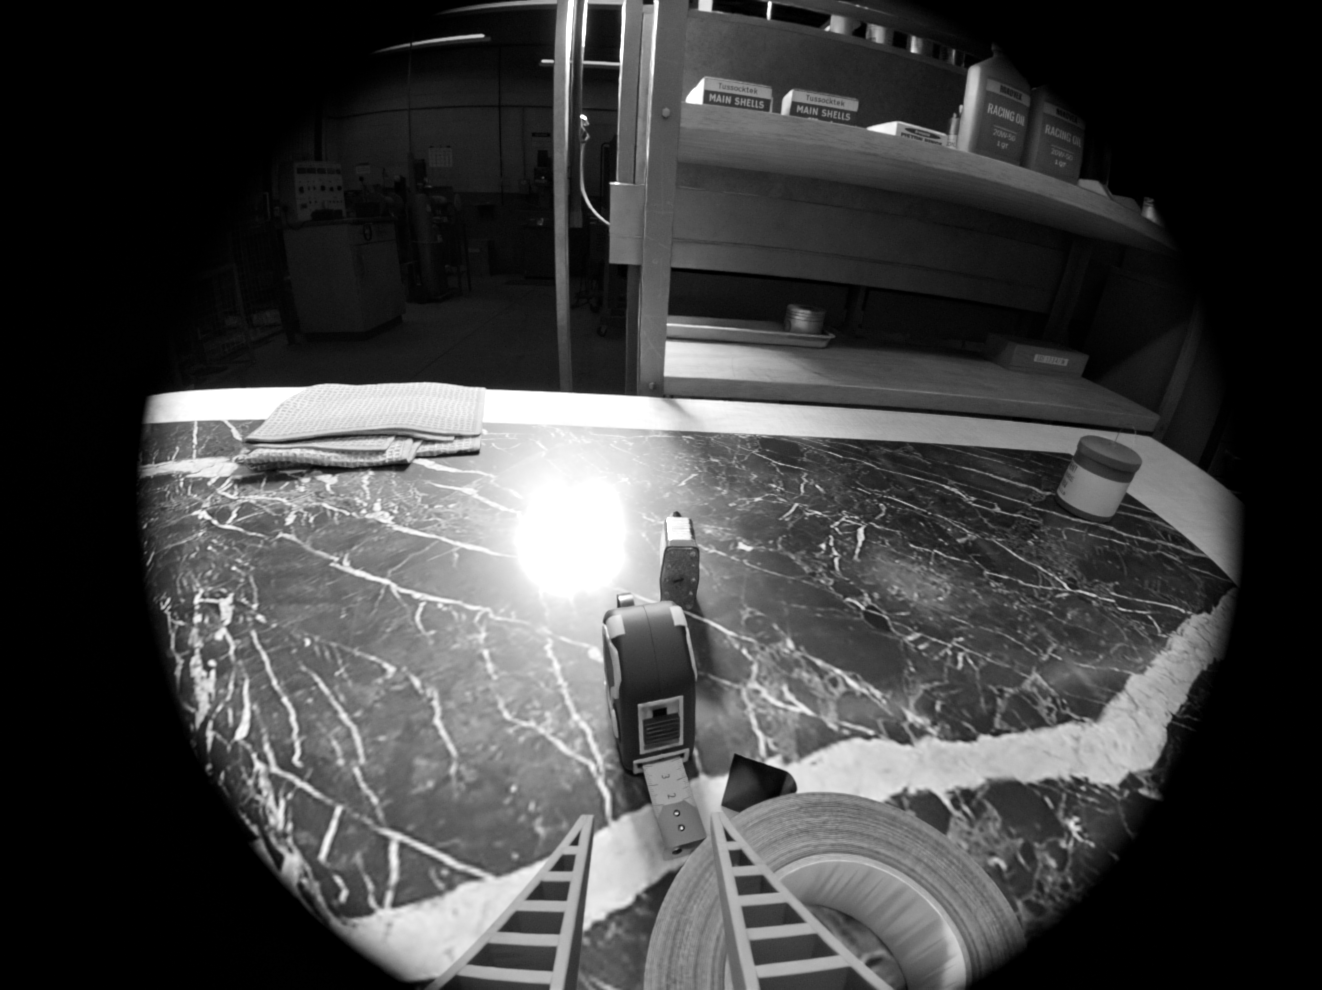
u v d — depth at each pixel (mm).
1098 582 394
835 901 177
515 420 591
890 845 163
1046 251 1078
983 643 323
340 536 365
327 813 192
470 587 331
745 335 964
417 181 4721
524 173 6794
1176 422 919
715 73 860
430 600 316
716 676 285
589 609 323
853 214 1013
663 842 193
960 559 409
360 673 260
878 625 332
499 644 291
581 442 549
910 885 150
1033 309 1157
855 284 1097
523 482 461
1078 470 486
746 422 649
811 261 1062
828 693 280
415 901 168
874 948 168
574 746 239
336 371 2867
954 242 1058
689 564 309
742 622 325
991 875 192
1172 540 471
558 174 892
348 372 2859
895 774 237
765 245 1035
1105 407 867
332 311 3355
